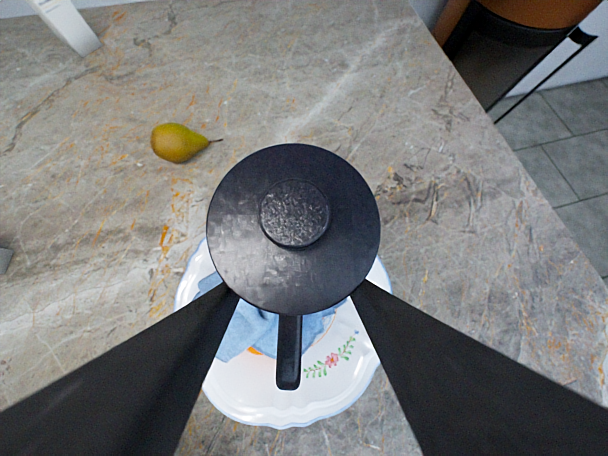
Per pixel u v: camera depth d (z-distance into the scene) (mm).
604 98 1730
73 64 549
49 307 372
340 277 104
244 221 108
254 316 257
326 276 104
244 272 103
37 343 355
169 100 524
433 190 472
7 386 336
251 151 487
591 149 1563
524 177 491
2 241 405
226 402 289
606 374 371
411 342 69
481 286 410
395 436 334
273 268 104
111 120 499
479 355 63
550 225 456
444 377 55
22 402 50
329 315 365
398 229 441
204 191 452
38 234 411
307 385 305
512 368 58
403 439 333
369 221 109
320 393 298
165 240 416
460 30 778
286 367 118
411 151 502
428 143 511
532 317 396
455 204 463
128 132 491
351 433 333
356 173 114
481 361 60
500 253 432
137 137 487
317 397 295
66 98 514
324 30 625
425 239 436
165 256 407
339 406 291
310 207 84
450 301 400
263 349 293
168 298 384
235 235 106
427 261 422
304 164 114
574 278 422
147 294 385
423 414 57
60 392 52
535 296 408
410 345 67
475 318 392
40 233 412
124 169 461
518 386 52
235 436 326
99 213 428
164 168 465
